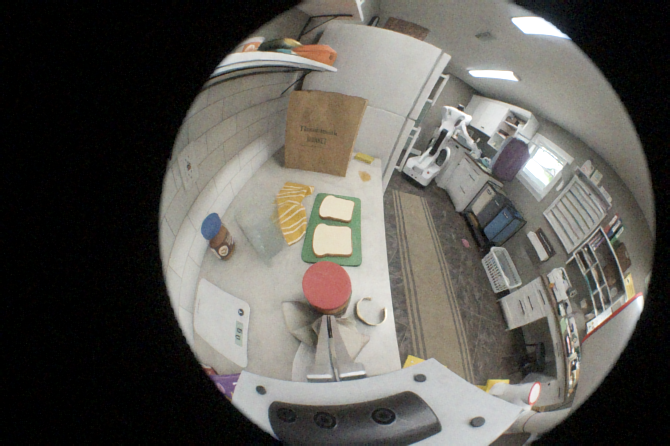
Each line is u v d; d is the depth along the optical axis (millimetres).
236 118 169
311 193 480
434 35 827
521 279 1823
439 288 1530
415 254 1708
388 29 313
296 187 475
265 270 269
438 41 971
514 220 1802
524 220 1780
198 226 125
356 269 396
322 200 483
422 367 66
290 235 358
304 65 179
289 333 214
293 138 429
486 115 2358
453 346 1134
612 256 529
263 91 221
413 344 1049
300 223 392
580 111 478
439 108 3000
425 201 2509
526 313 1243
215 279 154
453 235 2232
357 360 243
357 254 416
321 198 487
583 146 888
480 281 1839
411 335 1099
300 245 362
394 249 1641
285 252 327
